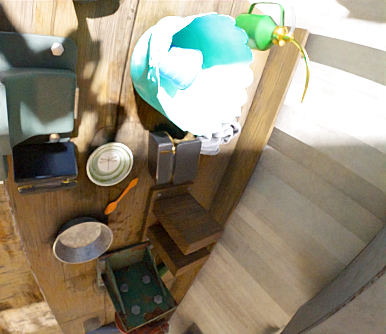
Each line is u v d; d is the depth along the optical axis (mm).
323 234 457
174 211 503
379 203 346
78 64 275
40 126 228
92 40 266
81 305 648
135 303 531
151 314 513
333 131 412
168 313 1123
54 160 284
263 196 598
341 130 396
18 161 253
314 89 459
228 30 280
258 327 661
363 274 256
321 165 458
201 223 488
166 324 533
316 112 445
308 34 403
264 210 597
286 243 540
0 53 195
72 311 639
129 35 291
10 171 293
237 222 729
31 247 396
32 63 226
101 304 725
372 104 349
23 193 284
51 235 413
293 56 437
